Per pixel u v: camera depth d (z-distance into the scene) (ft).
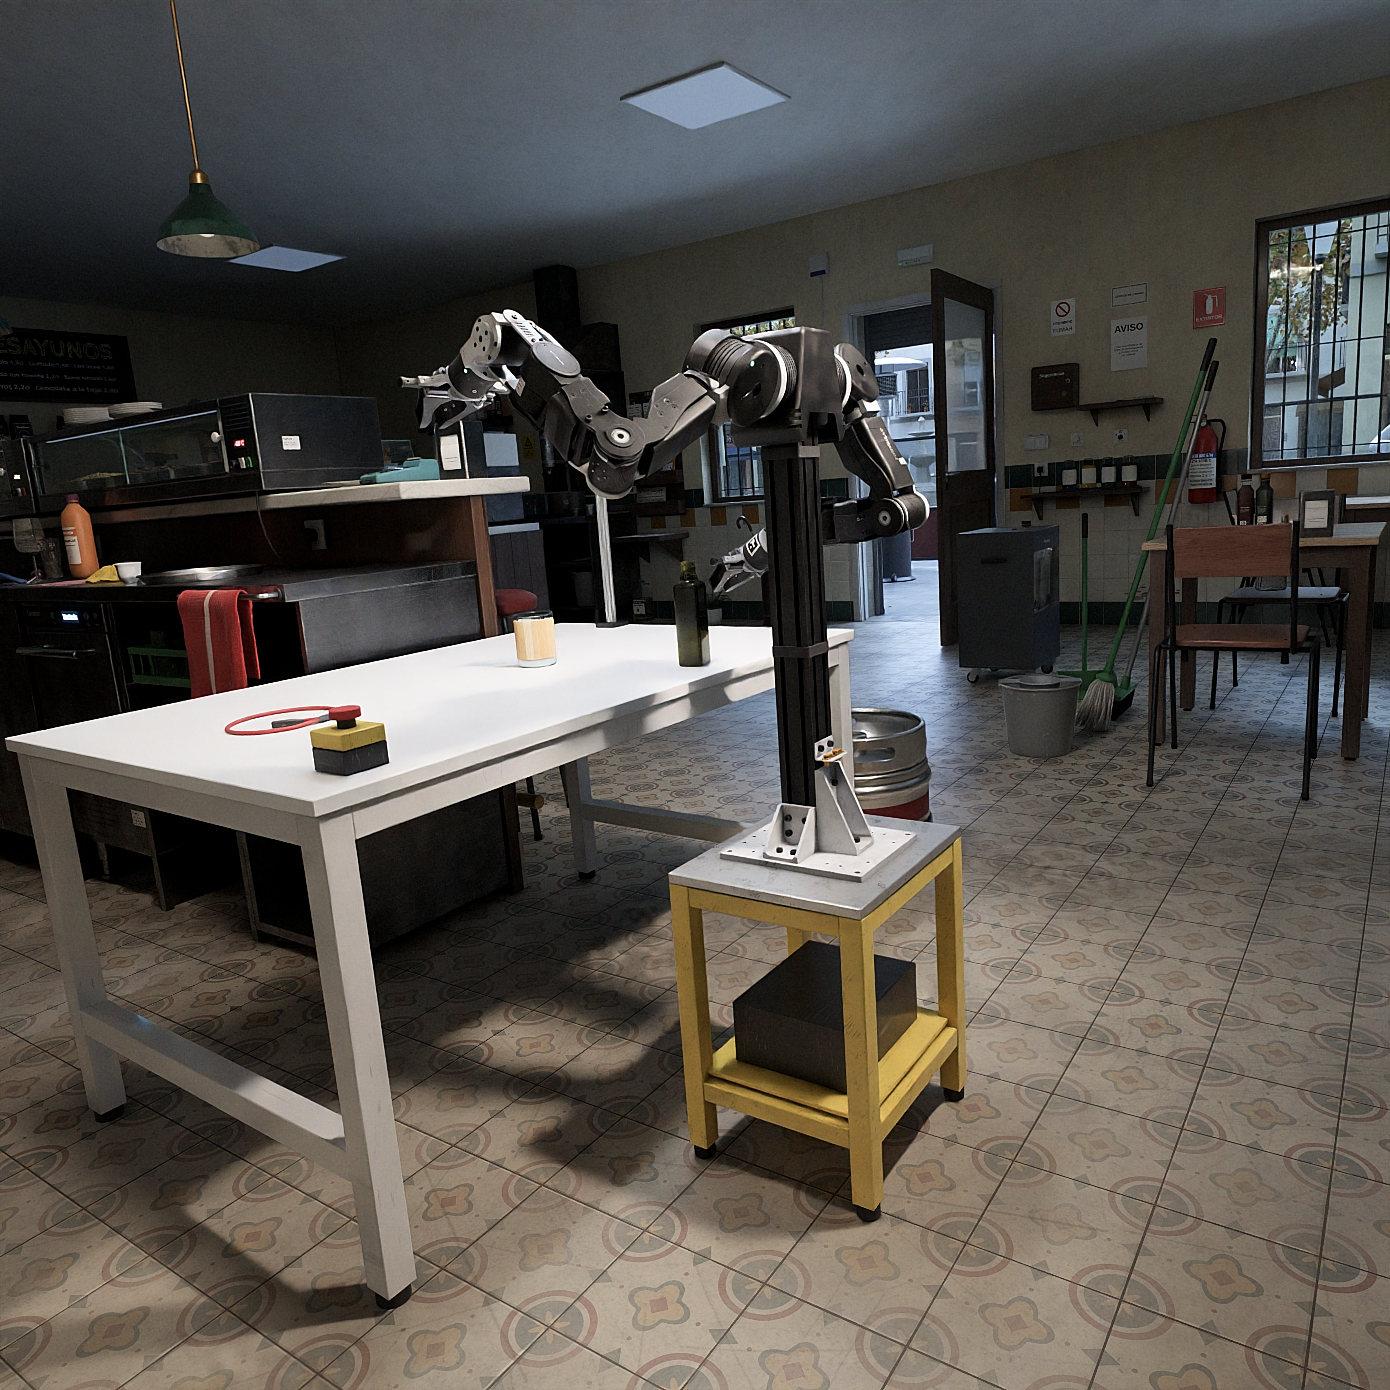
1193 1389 3.800
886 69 15.800
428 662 7.314
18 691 9.975
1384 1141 5.071
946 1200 4.881
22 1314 4.583
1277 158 18.502
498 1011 7.017
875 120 18.016
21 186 18.232
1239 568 9.991
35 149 16.548
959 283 20.029
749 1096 5.052
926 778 8.668
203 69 14.094
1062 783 11.141
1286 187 18.511
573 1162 5.360
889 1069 5.116
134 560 11.710
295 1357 4.240
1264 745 12.023
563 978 7.433
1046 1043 6.147
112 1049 5.687
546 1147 5.500
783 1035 5.080
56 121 15.495
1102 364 20.819
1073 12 14.279
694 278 25.783
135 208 19.937
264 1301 4.557
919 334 24.008
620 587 27.884
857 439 5.100
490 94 15.660
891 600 28.801
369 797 4.153
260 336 31.767
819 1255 4.592
